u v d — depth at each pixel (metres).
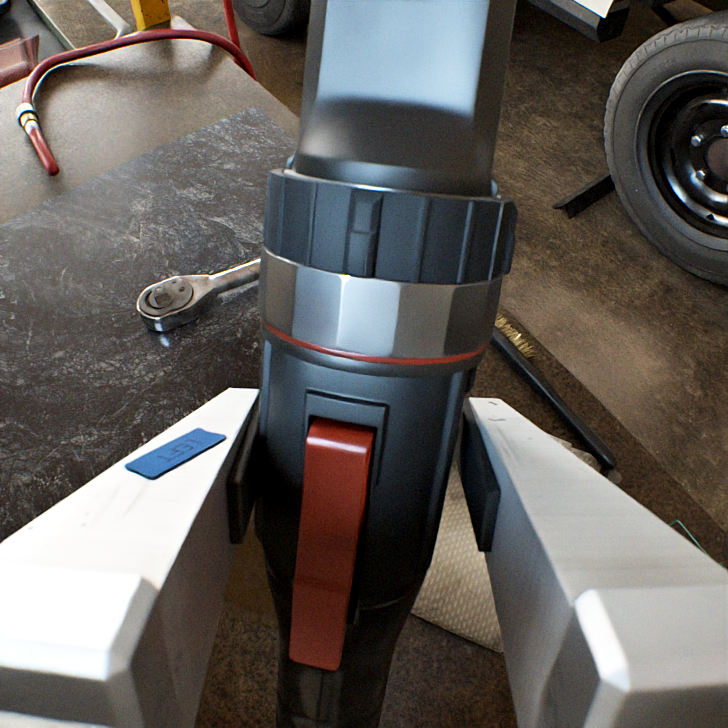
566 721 0.052
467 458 0.106
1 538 0.421
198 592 0.072
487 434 0.100
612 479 0.464
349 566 0.093
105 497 0.073
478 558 0.411
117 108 0.675
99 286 0.540
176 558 0.063
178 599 0.063
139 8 0.752
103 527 0.066
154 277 0.546
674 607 0.051
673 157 1.642
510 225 0.089
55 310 0.525
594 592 0.053
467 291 0.084
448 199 0.077
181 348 0.509
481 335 0.090
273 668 0.389
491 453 0.097
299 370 0.089
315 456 0.088
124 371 0.496
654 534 0.070
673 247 1.723
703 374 1.582
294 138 0.649
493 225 0.083
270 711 0.375
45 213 0.585
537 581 0.069
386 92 0.081
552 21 2.477
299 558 0.095
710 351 1.621
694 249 1.662
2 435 0.463
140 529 0.067
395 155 0.078
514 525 0.080
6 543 0.061
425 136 0.079
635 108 1.571
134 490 0.075
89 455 0.458
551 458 0.091
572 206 1.847
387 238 0.077
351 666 0.113
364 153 0.078
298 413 0.091
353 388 0.087
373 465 0.090
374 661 0.116
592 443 0.466
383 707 0.379
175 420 0.476
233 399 0.111
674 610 0.051
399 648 0.399
